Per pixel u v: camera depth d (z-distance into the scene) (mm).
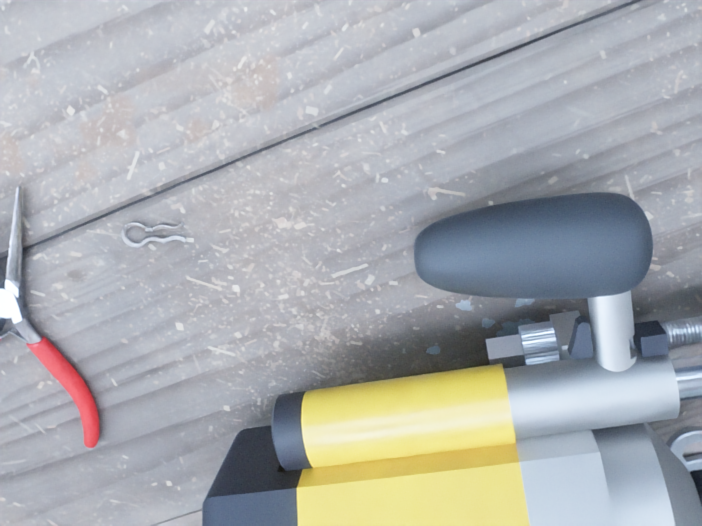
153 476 389
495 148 317
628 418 281
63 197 319
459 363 364
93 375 360
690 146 319
